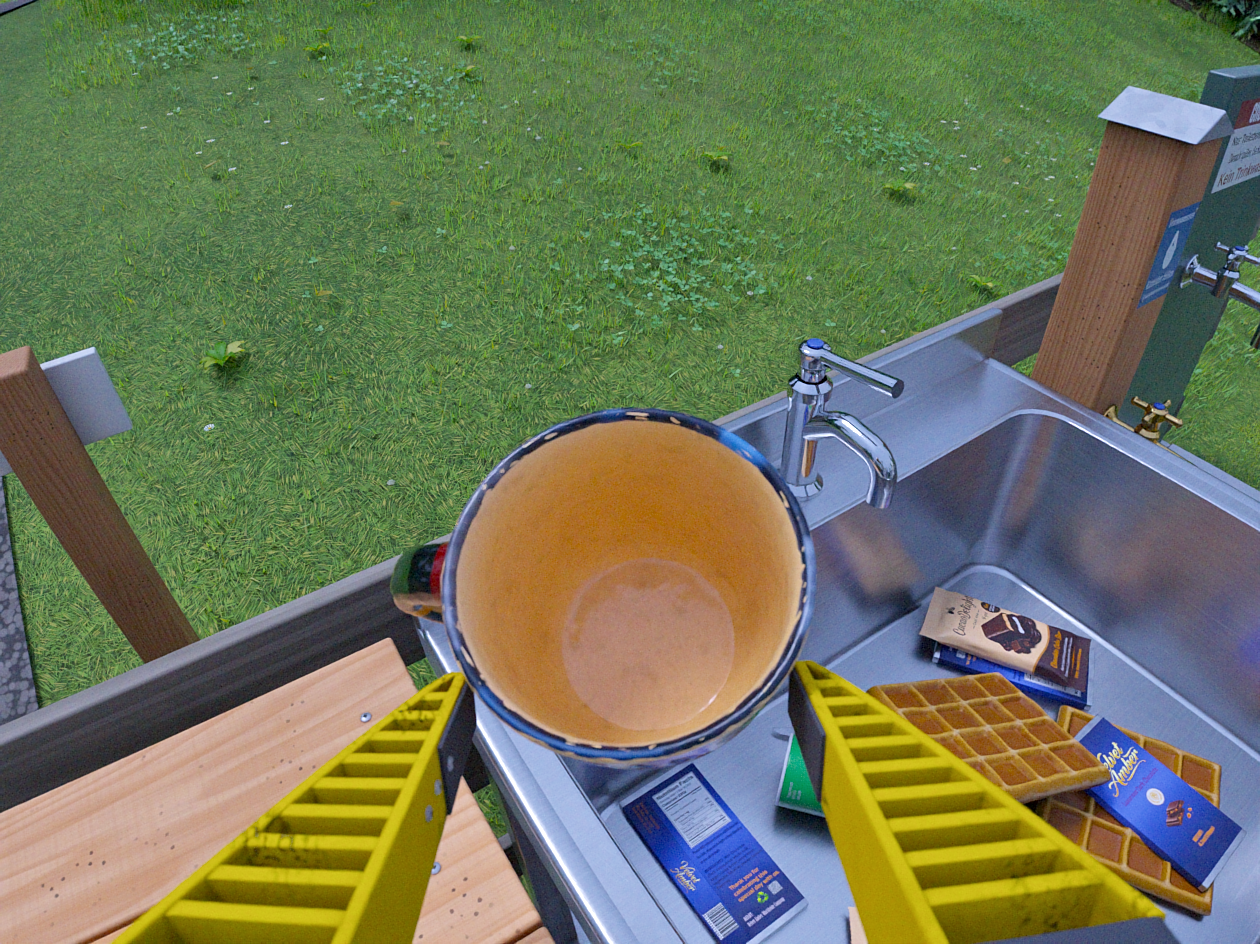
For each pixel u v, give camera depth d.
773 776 0.685
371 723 0.490
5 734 0.513
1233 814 0.620
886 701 0.683
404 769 0.143
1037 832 0.116
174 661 0.576
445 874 0.410
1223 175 0.944
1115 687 0.743
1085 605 0.799
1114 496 0.731
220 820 0.431
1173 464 0.687
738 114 2.892
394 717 0.160
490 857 0.418
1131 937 0.091
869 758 0.146
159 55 2.571
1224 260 1.125
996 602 0.843
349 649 0.671
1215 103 0.858
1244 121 0.900
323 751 0.473
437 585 0.190
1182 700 0.722
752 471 0.188
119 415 0.977
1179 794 0.618
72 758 0.552
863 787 0.132
